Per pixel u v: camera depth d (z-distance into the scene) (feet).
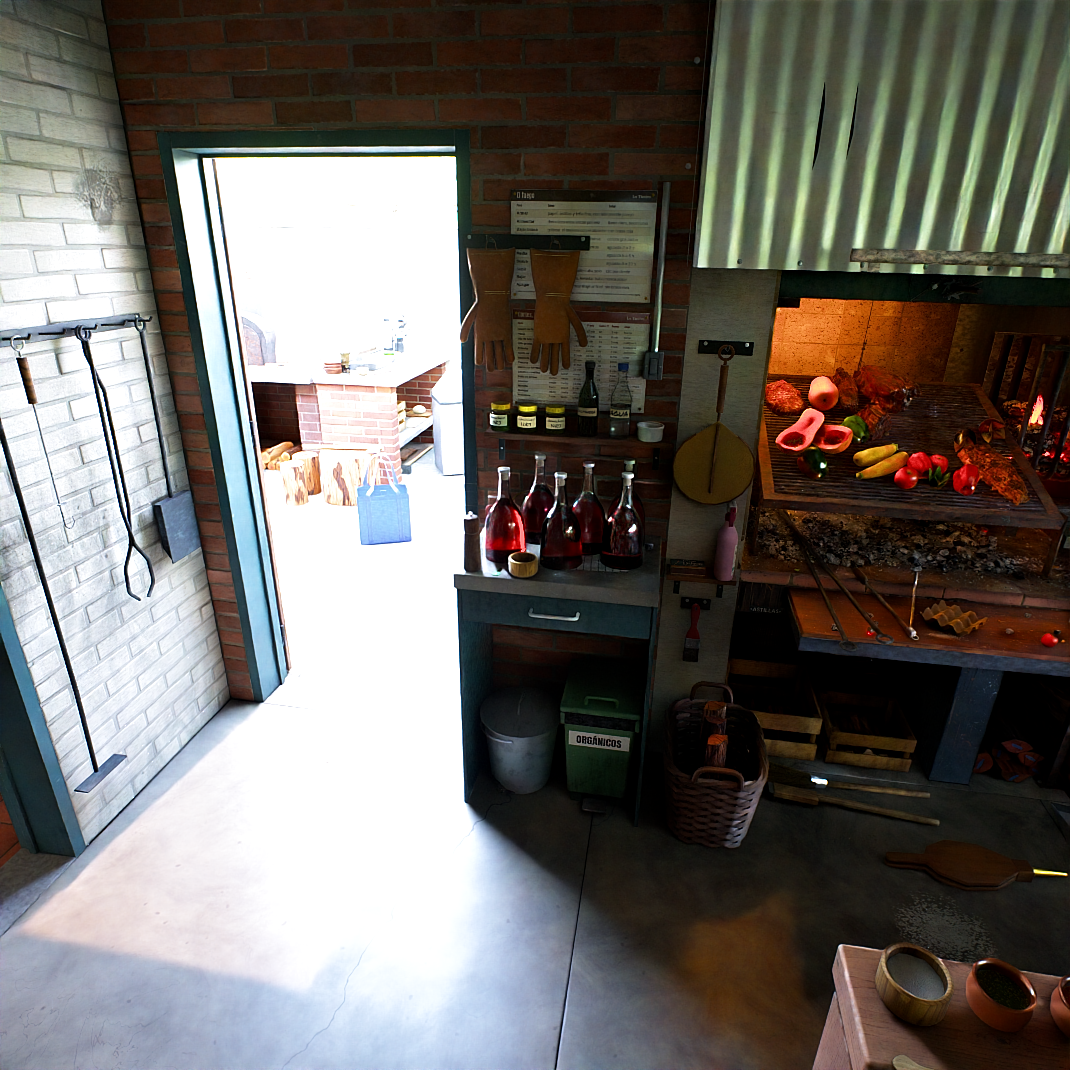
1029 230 5.803
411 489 17.895
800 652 10.821
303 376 17.256
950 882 6.945
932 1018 2.794
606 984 5.996
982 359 9.558
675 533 7.628
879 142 5.747
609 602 6.528
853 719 9.122
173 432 8.070
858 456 8.078
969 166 5.668
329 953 6.211
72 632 6.848
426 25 6.182
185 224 7.246
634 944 6.349
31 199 6.009
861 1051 2.772
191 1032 5.554
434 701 9.672
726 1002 5.867
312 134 6.683
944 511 7.455
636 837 7.509
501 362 7.025
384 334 20.996
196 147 6.908
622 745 7.474
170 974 5.992
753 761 7.632
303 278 21.123
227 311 8.007
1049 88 5.381
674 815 7.384
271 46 6.452
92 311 6.763
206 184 7.459
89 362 6.583
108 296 6.956
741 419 7.043
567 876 7.027
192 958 6.134
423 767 8.451
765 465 8.214
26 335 6.046
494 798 8.002
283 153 7.205
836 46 5.545
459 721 9.278
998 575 7.636
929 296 6.762
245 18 6.406
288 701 9.603
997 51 5.367
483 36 6.149
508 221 6.693
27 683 6.373
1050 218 5.712
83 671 7.022
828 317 9.711
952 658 6.639
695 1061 5.432
